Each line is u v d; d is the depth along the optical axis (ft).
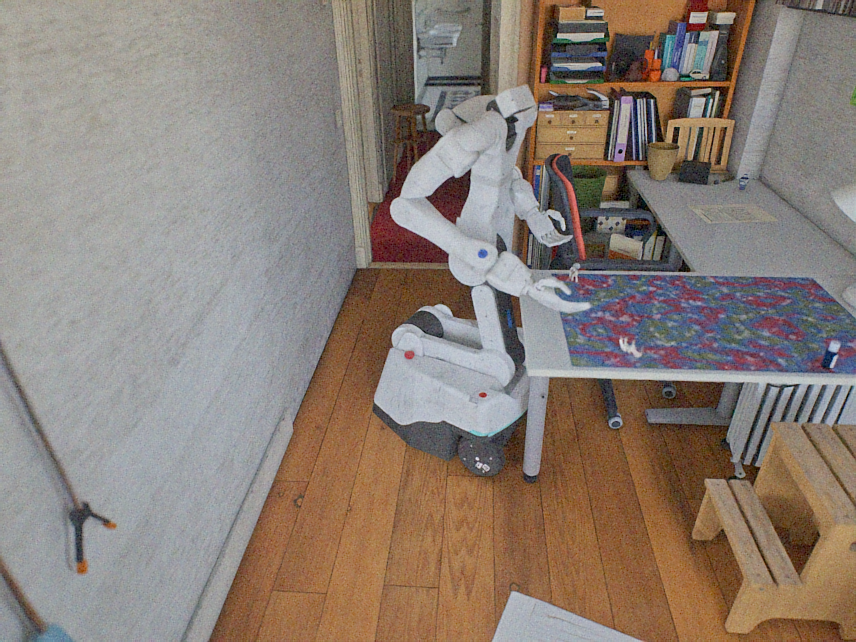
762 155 9.187
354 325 10.398
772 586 5.054
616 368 5.114
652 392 8.614
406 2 19.868
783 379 4.981
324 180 9.584
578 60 9.281
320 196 9.364
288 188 7.780
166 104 4.711
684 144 9.606
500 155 5.696
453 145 5.209
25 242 3.275
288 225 7.815
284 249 7.676
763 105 8.801
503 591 5.944
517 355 7.059
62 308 3.580
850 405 6.220
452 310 10.774
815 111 7.823
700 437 7.786
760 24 8.707
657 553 6.284
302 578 6.120
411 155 19.558
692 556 6.243
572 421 8.111
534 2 9.562
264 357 7.037
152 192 4.538
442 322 7.765
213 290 5.630
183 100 4.979
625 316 5.846
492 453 6.931
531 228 6.528
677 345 5.391
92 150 3.823
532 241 10.823
